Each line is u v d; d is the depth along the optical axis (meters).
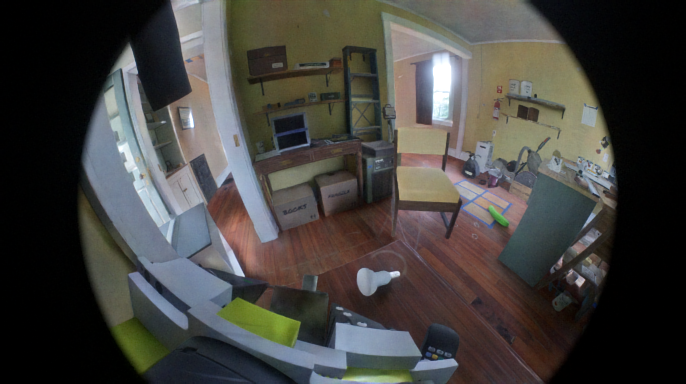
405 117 4.198
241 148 0.986
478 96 2.141
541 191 0.581
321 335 0.093
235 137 0.931
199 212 0.874
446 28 1.430
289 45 1.069
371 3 1.038
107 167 0.071
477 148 2.266
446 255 1.113
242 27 0.792
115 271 0.068
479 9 0.766
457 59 2.118
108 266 0.060
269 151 1.390
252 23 0.809
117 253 0.079
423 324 0.192
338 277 0.287
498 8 0.599
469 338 0.153
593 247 0.268
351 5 1.005
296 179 1.774
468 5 0.777
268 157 1.181
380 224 1.524
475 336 0.152
